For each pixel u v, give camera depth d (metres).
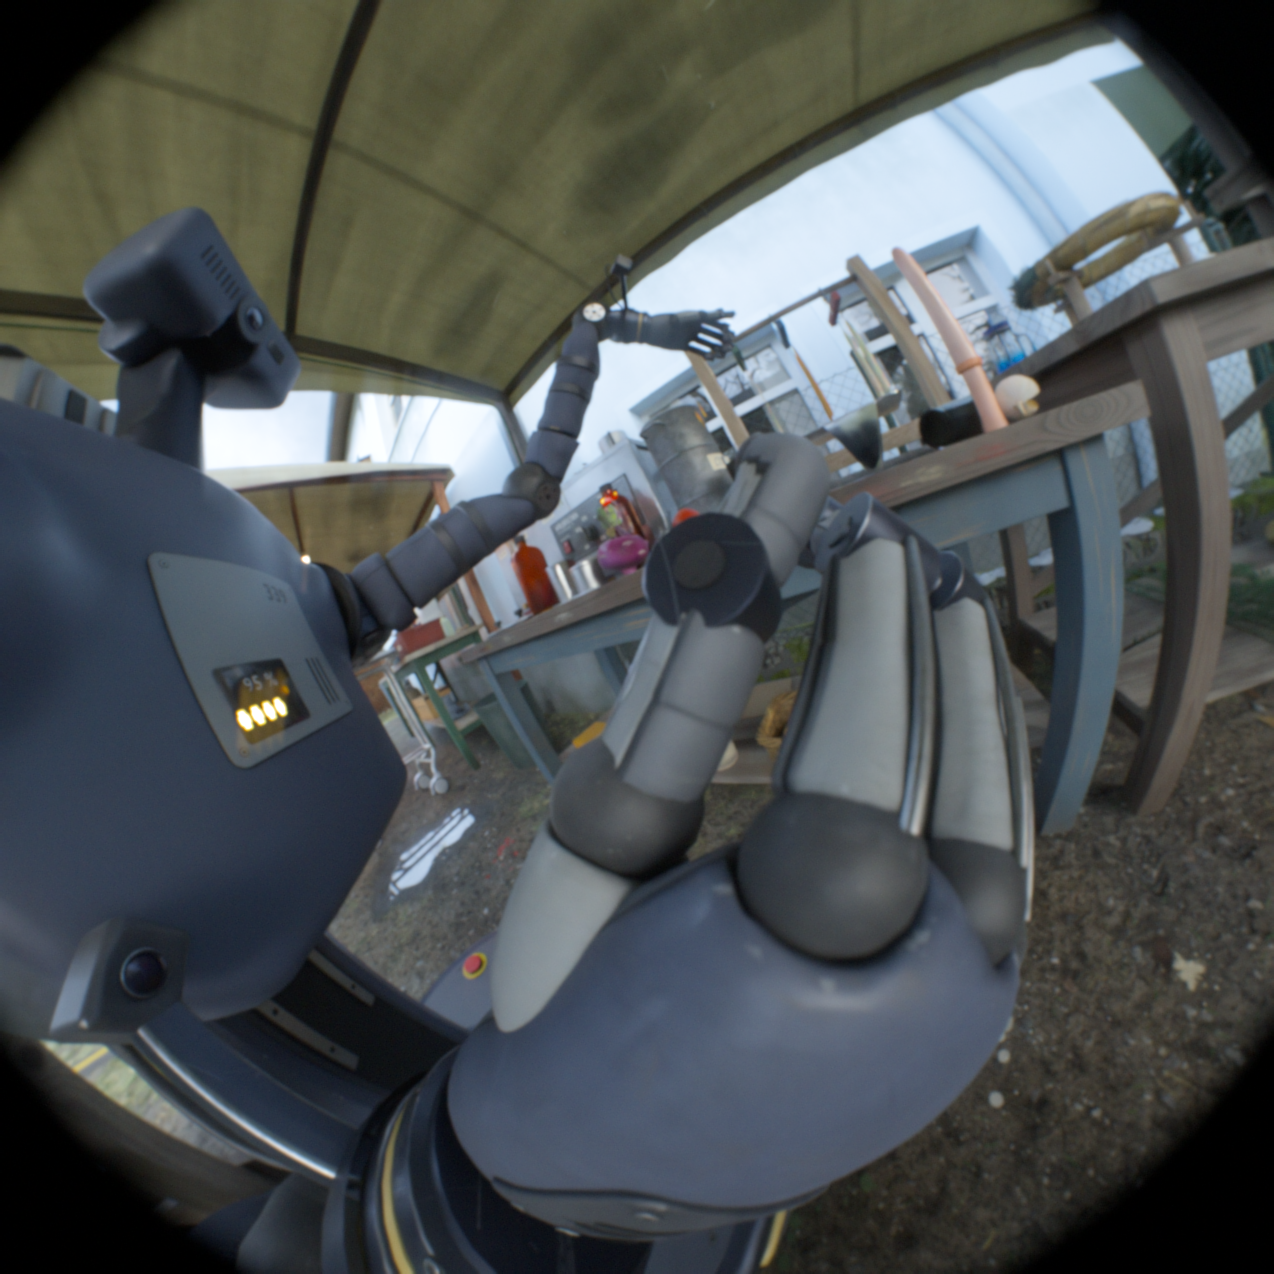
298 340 0.482
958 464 0.193
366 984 0.108
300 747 0.097
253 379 0.111
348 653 0.223
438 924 0.545
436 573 0.335
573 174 0.397
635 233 0.666
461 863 0.824
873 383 0.472
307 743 0.103
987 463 0.173
